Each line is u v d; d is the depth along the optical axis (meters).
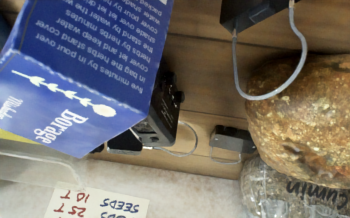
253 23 0.221
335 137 0.261
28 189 0.553
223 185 0.567
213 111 0.396
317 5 0.249
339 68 0.265
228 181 0.571
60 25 0.146
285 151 0.292
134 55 0.165
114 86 0.152
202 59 0.319
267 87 0.280
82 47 0.149
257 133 0.307
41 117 0.175
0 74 0.144
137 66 0.164
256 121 0.299
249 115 0.307
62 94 0.150
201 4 0.263
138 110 0.156
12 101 0.164
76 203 0.545
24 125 0.186
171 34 0.296
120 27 0.164
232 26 0.226
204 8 0.266
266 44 0.290
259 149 0.344
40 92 0.152
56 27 0.144
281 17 0.263
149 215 0.541
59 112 0.166
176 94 0.344
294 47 0.289
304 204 0.411
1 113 0.177
